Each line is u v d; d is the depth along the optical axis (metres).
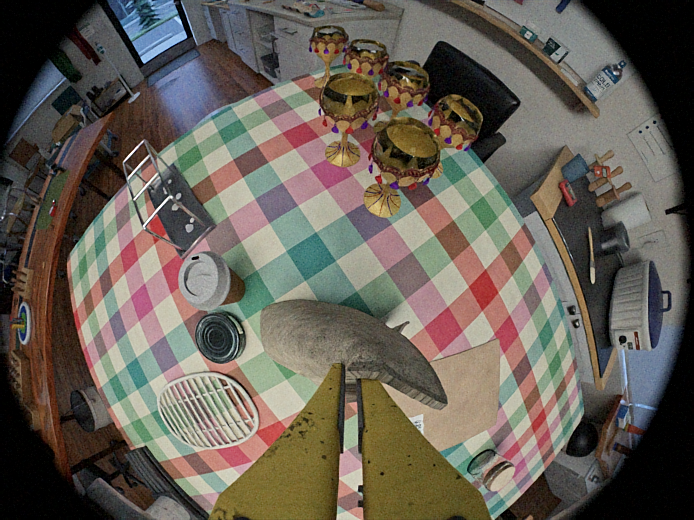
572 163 0.395
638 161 0.223
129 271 0.355
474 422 0.323
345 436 0.318
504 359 0.360
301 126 0.450
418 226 0.410
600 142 0.350
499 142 0.706
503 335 0.371
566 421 0.307
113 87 1.419
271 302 0.366
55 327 0.923
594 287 0.376
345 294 0.376
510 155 0.879
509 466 0.212
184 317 0.348
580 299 0.389
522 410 0.329
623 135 0.238
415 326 0.370
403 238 0.403
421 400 0.072
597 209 0.459
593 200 0.466
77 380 0.853
